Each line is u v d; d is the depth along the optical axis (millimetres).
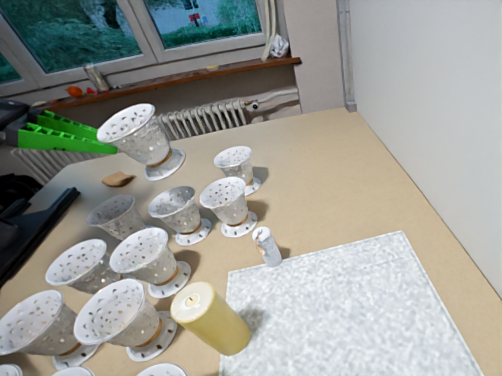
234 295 464
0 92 1393
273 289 469
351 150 831
